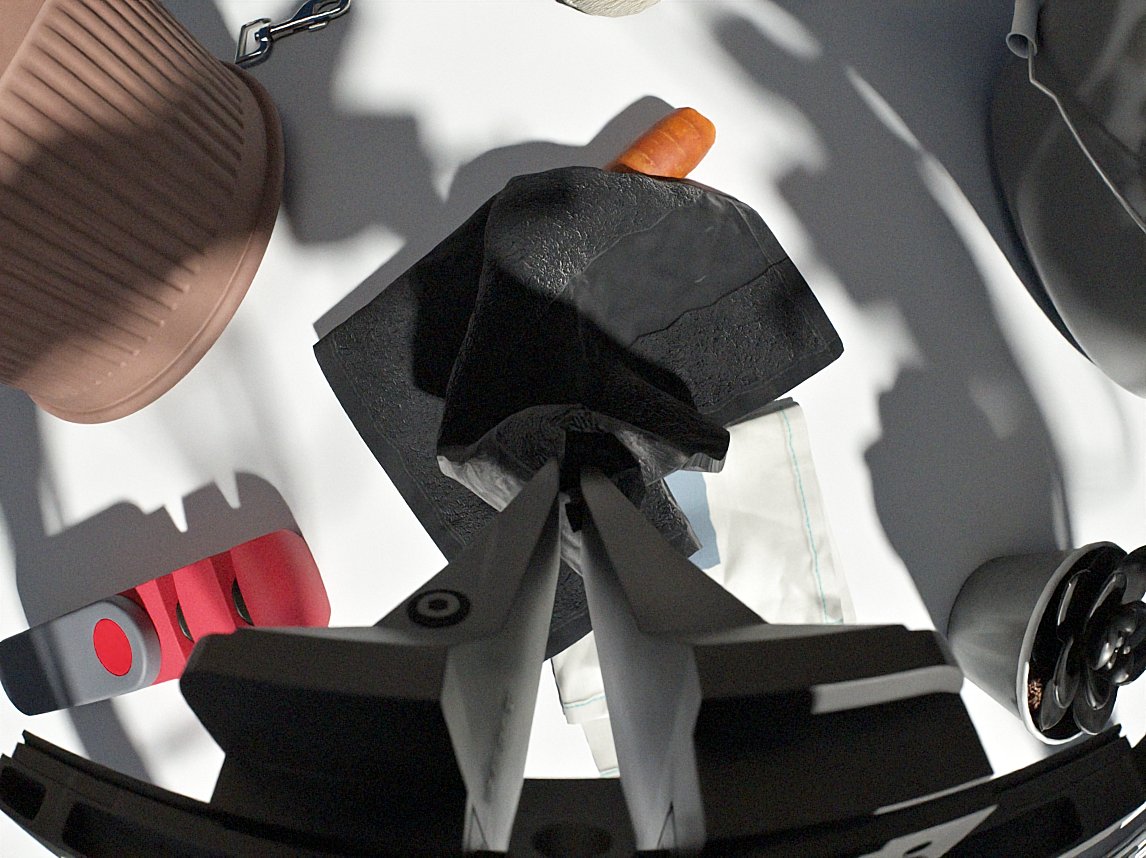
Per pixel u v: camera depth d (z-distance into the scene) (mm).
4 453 244
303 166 262
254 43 269
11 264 119
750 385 252
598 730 240
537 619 97
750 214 255
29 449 245
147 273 177
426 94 266
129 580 241
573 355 224
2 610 235
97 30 109
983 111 277
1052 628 183
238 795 50
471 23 271
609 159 265
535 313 212
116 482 246
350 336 236
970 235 268
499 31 271
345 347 236
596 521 98
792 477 250
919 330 262
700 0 276
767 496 249
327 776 54
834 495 254
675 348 253
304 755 52
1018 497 256
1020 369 262
